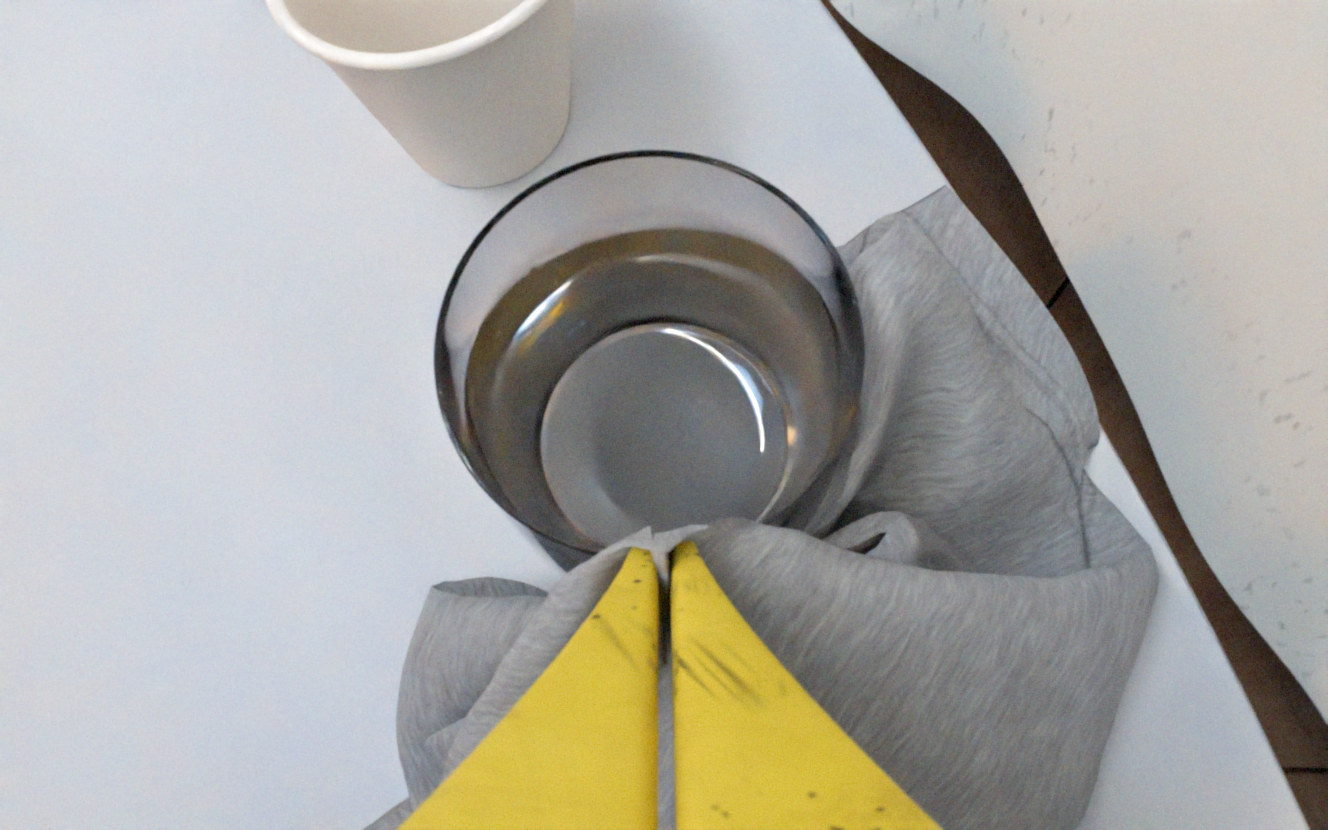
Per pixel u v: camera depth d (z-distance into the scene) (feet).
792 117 1.047
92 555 0.944
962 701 0.703
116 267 1.030
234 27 1.110
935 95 2.038
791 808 0.333
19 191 1.065
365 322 1.001
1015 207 1.963
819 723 0.388
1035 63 0.889
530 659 0.622
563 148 1.045
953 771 0.714
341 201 1.038
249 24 1.109
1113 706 0.811
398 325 0.998
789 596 0.624
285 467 0.963
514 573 0.930
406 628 0.919
